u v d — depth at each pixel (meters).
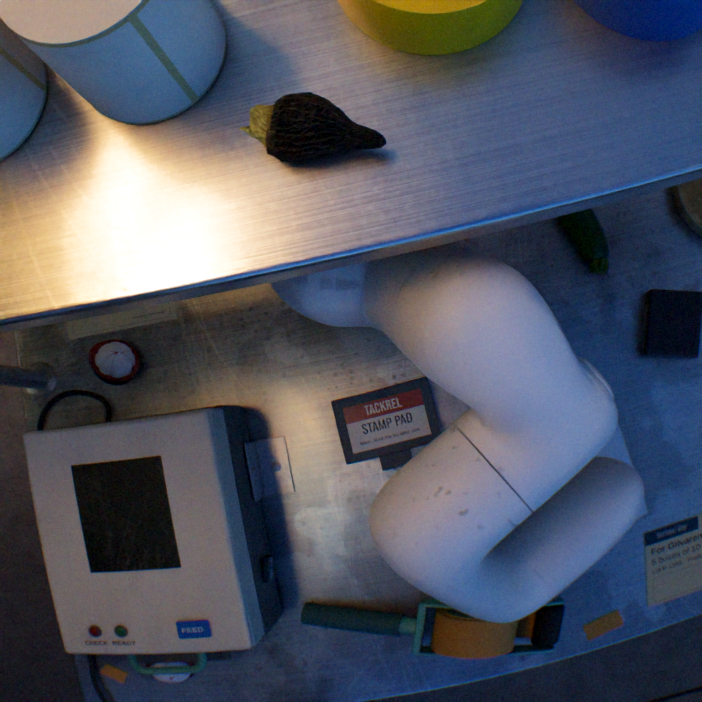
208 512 0.714
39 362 0.968
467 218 0.383
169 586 0.697
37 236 0.427
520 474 0.404
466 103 0.400
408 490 0.424
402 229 0.388
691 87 0.376
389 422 0.849
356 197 0.398
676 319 0.805
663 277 0.846
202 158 0.421
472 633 0.686
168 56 0.379
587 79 0.390
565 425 0.402
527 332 0.393
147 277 0.407
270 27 0.436
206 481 0.724
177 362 0.938
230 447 0.794
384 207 0.393
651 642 1.375
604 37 0.395
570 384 0.401
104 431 0.759
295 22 0.434
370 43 0.421
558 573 0.519
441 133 0.398
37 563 1.737
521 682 1.419
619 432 0.788
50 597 1.702
